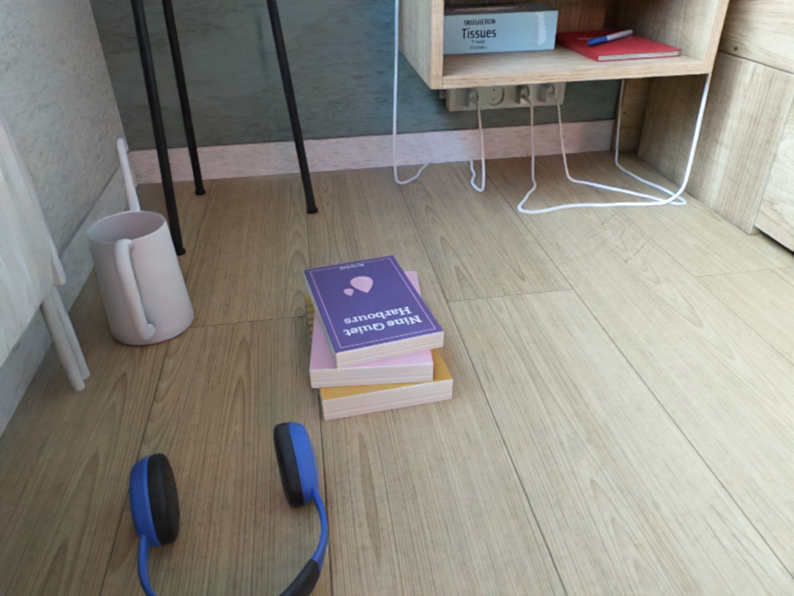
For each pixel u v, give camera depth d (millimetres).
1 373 696
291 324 856
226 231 1108
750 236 1055
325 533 529
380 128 1326
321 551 516
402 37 1153
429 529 570
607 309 873
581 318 856
